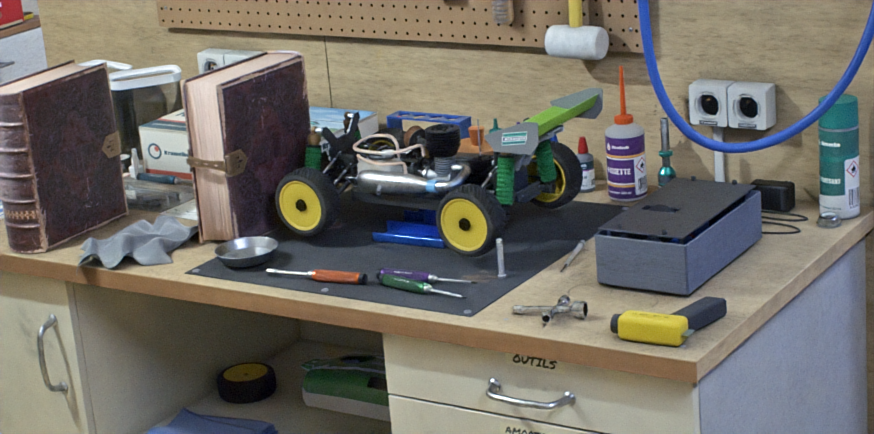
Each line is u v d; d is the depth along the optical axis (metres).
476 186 2.849
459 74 3.395
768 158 3.092
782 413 2.788
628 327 2.528
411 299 2.773
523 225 3.063
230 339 3.556
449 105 3.429
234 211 3.056
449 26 3.346
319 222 3.015
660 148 3.203
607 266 2.730
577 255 2.901
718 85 3.061
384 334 2.788
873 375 3.107
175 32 3.760
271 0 3.562
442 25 3.354
